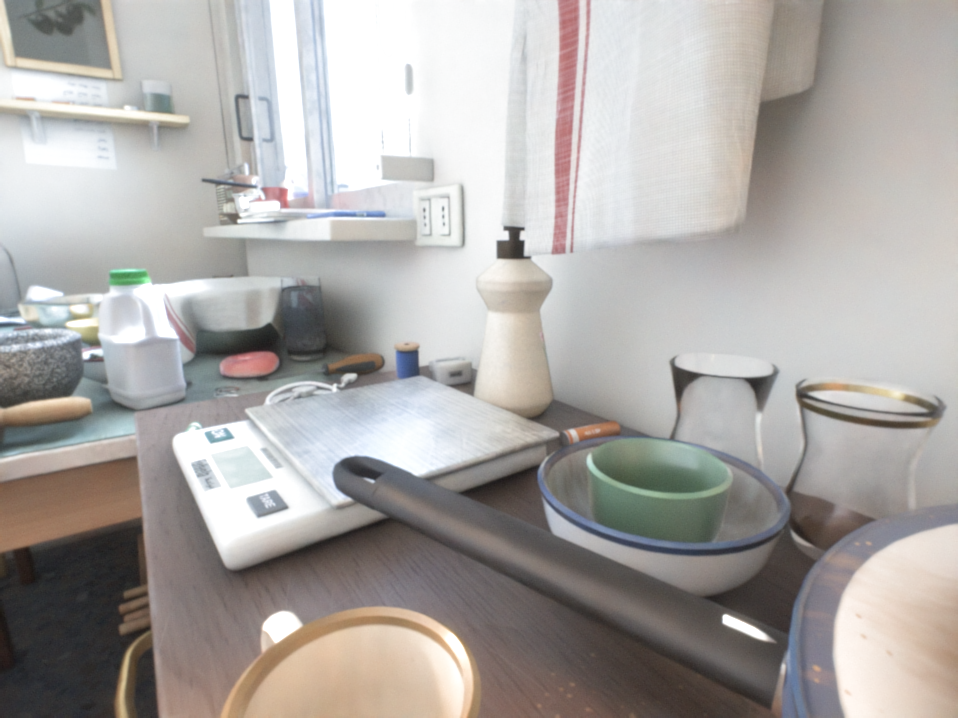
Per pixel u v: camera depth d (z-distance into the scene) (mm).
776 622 225
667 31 273
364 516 292
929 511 184
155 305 674
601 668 203
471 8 581
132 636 1309
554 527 236
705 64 258
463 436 360
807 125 321
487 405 424
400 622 157
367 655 159
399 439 356
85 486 617
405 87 659
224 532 262
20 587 1495
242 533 259
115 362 652
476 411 410
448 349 733
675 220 286
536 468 373
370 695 161
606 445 268
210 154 1715
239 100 1644
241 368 789
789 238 339
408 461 322
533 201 390
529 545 182
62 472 602
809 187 325
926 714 116
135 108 1533
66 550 1668
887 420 231
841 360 324
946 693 123
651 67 284
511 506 322
